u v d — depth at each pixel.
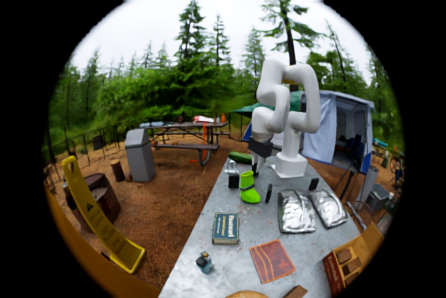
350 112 2.881
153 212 1.164
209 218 0.304
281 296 0.080
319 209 0.267
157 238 0.841
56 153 2.323
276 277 0.125
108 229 0.416
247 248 0.211
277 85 0.343
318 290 0.057
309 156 2.715
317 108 0.321
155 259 0.619
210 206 0.351
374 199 0.583
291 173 0.489
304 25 3.559
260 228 0.264
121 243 0.474
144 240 0.776
